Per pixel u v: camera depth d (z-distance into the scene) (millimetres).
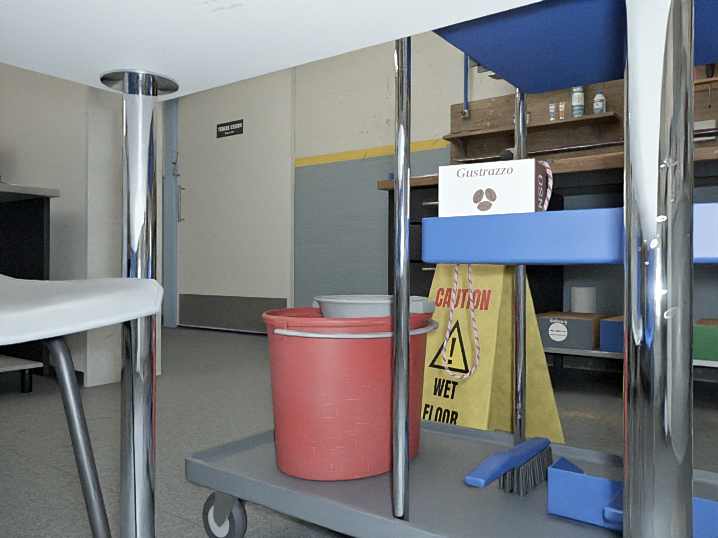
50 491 1296
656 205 360
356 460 970
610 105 2837
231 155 4482
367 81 3798
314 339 946
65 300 554
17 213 2462
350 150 3875
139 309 560
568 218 672
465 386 1401
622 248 638
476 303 1445
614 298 2838
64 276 2535
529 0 489
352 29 550
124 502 687
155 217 704
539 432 1559
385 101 3715
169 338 4103
